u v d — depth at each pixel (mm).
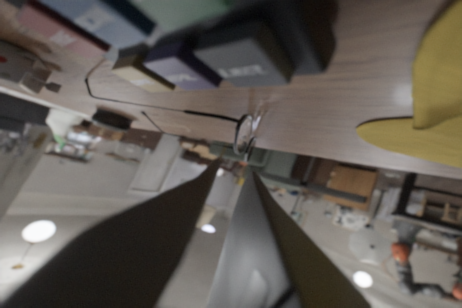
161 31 60
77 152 4468
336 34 60
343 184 3438
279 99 116
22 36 131
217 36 52
